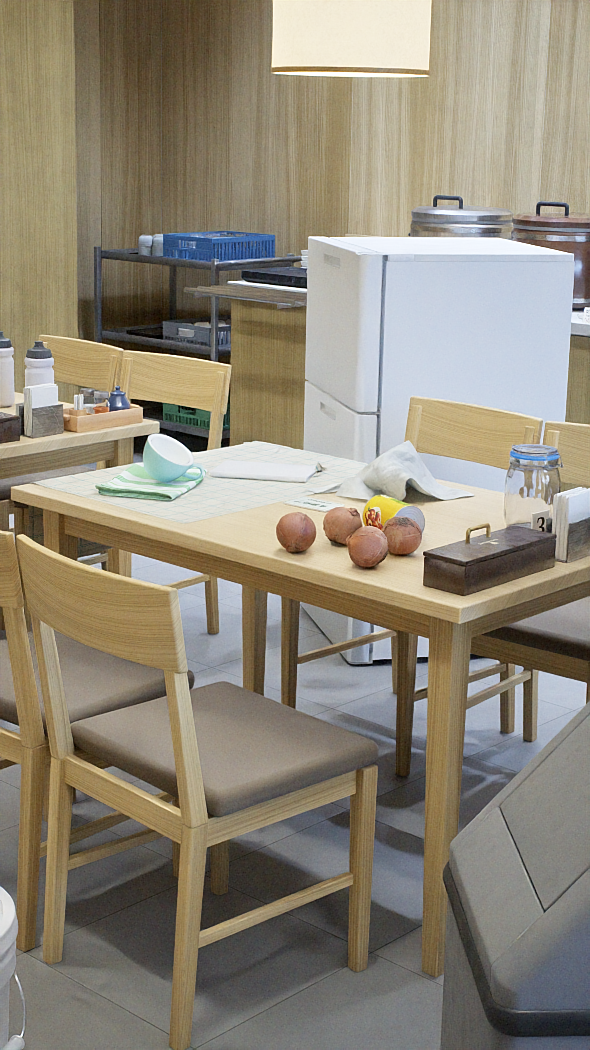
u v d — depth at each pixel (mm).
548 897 1671
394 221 6688
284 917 3123
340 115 6791
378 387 4395
